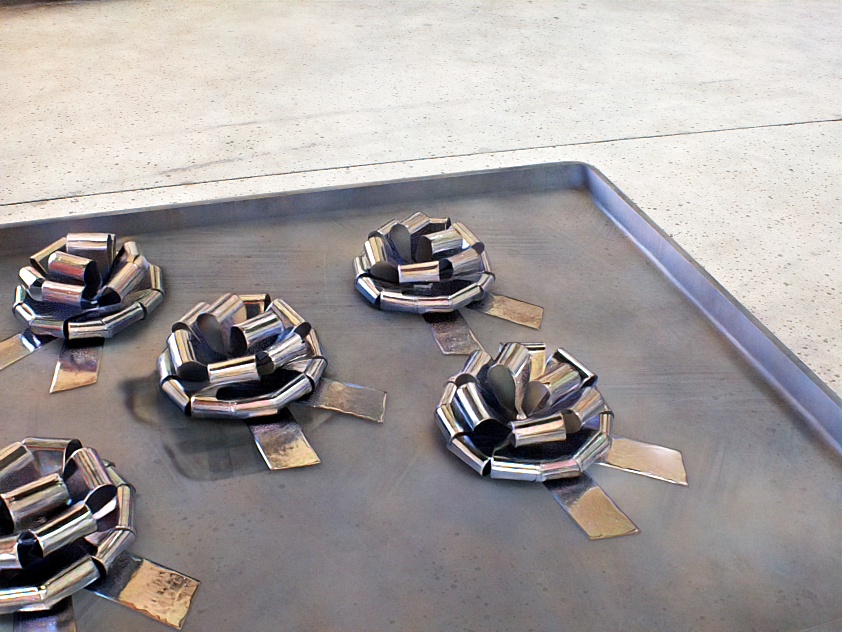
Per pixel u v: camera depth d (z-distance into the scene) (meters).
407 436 0.656
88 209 1.315
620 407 0.690
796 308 1.137
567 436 0.634
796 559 0.564
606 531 0.581
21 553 0.528
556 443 0.630
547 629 0.517
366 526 0.581
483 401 0.622
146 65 1.872
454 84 1.811
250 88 1.764
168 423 0.660
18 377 0.701
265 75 1.831
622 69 1.926
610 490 0.614
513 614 0.526
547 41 2.083
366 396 0.688
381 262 0.818
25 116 1.621
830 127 1.680
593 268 0.866
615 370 0.729
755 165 1.515
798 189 1.439
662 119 1.682
